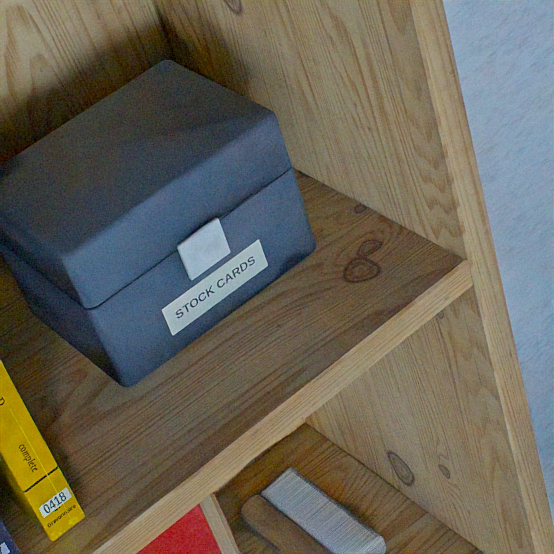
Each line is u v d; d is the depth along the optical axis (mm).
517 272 1332
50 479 700
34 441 684
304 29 787
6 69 878
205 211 767
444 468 1005
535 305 1371
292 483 1110
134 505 721
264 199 791
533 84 1239
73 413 784
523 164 1274
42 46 888
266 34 827
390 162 800
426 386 945
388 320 775
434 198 784
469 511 1016
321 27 771
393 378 981
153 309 772
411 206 811
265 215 796
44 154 801
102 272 740
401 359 951
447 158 749
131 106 815
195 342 802
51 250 733
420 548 1057
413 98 739
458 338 864
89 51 910
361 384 1035
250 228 793
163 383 784
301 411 758
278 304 808
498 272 814
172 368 791
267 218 798
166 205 749
